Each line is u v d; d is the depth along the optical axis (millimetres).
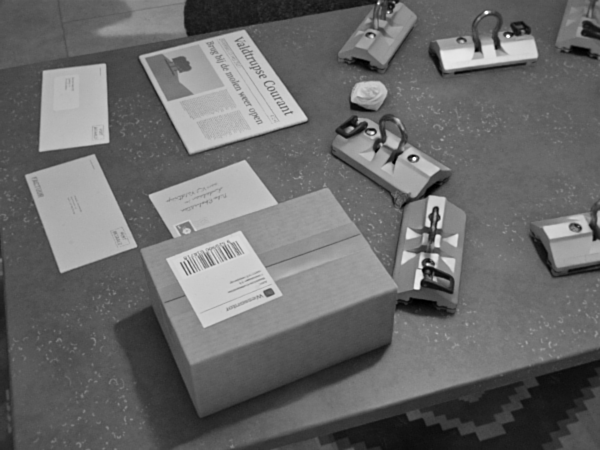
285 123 1351
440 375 1019
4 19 3036
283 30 1555
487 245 1169
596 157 1296
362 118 1325
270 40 1532
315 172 1279
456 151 1310
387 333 1033
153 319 1085
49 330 1074
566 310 1087
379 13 1526
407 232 1156
